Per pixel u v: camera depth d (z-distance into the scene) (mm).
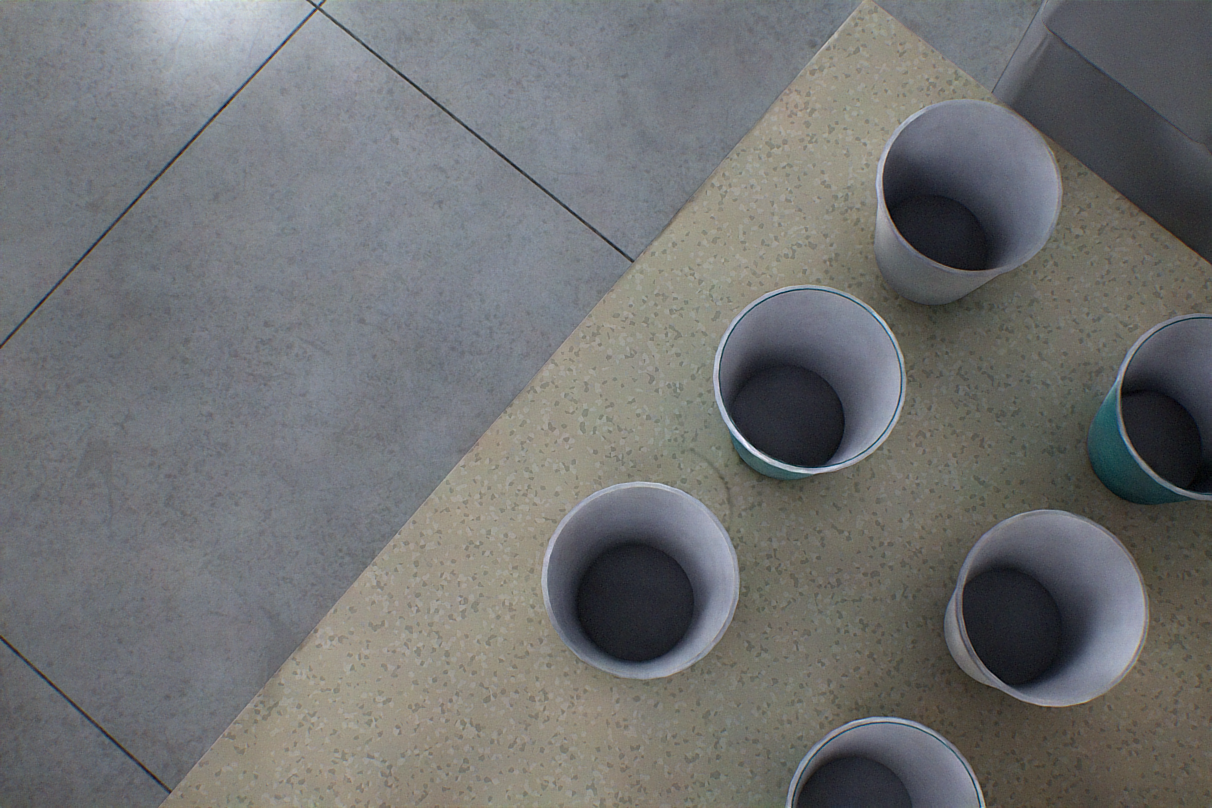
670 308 813
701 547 739
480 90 1620
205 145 1607
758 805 768
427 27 1632
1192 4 840
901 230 818
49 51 1625
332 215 1595
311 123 1612
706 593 754
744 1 1640
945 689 779
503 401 1561
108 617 1520
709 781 770
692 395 805
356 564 1531
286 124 1612
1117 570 716
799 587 788
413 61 1625
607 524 747
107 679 1509
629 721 775
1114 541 704
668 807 768
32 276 1581
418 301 1579
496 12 1636
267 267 1584
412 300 1579
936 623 785
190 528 1536
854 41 841
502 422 802
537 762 771
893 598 787
